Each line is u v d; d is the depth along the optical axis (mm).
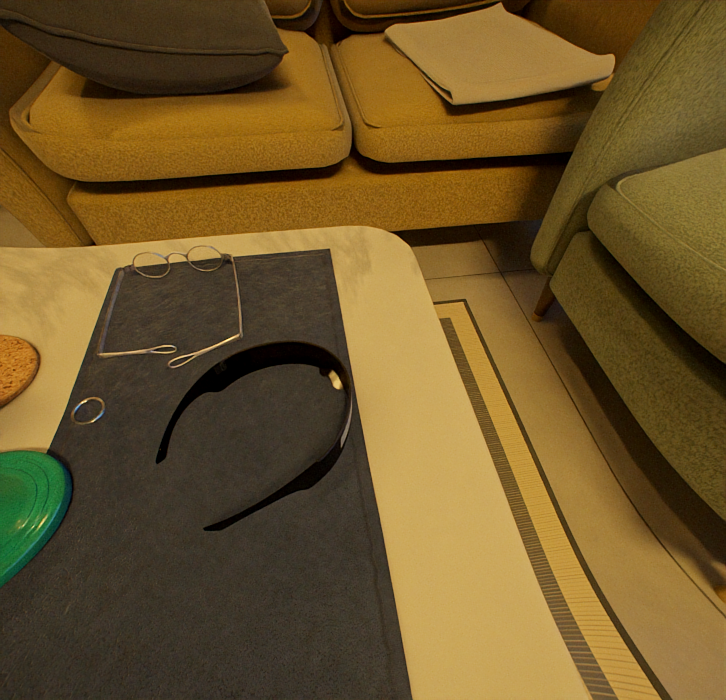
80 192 777
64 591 238
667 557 637
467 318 953
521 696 212
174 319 374
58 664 222
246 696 208
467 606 232
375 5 973
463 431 305
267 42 655
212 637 220
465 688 211
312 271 420
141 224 822
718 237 482
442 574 242
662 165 618
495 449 739
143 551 247
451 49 841
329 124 722
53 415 311
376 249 448
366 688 208
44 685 219
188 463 284
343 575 240
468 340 909
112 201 777
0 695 220
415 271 425
